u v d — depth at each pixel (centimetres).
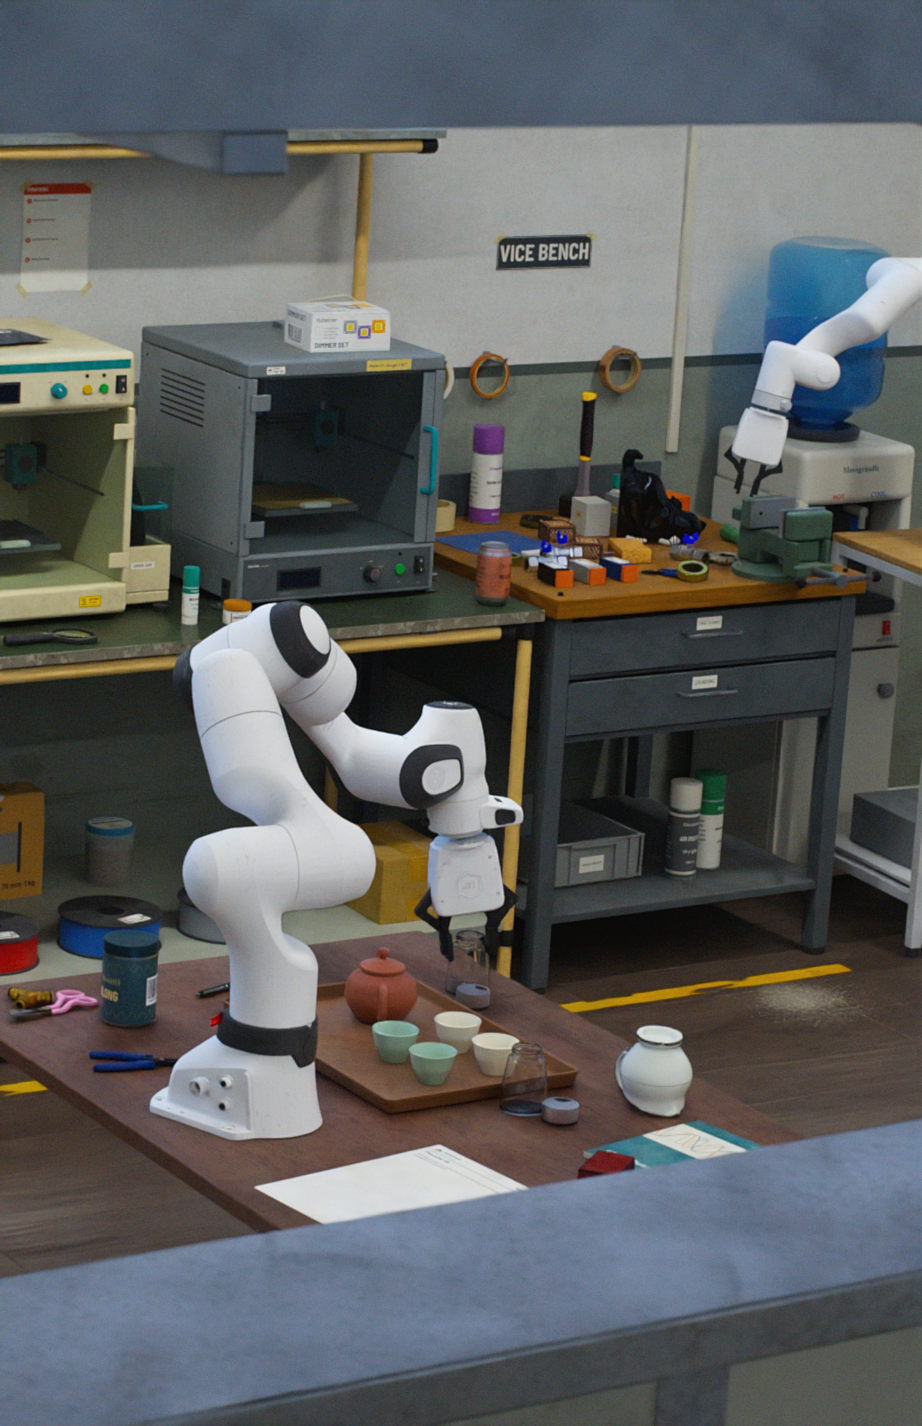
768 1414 136.0
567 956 867.0
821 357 856.1
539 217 888.6
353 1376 126.0
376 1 112.4
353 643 797.9
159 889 839.5
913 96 122.9
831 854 874.3
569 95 116.4
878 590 924.4
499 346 891.0
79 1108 551.2
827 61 120.9
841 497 904.9
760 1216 140.9
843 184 929.9
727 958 872.3
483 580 818.5
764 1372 135.4
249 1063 537.8
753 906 909.2
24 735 851.4
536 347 896.2
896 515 916.9
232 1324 129.3
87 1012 582.4
